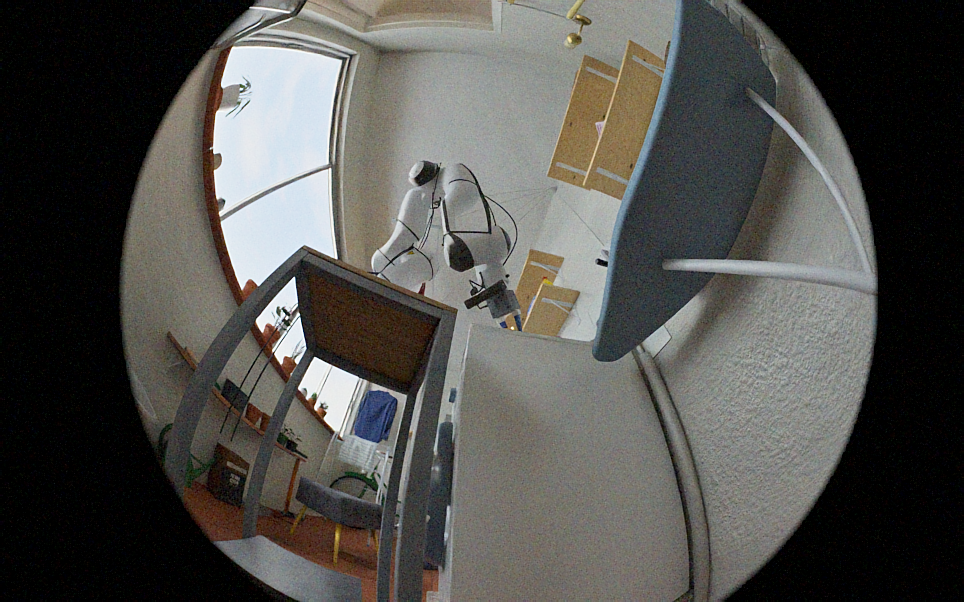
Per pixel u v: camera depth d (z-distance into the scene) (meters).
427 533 0.280
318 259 0.382
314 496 0.633
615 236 0.378
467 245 0.573
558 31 0.630
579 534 0.250
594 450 0.402
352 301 0.458
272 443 0.303
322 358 0.558
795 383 0.148
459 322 2.945
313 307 0.472
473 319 2.912
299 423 1.239
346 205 1.684
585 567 0.189
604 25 0.445
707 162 0.262
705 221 0.333
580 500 0.309
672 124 0.237
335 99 1.041
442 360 0.376
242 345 0.718
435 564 0.261
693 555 0.141
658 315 0.484
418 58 1.185
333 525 1.023
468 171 0.720
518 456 0.373
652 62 0.490
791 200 0.174
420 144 1.690
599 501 0.307
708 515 0.198
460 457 0.349
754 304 0.299
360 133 1.467
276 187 0.862
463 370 0.563
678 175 0.289
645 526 0.248
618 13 0.320
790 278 0.124
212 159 0.266
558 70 1.209
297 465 1.011
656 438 0.434
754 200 0.289
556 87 1.383
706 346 0.425
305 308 0.438
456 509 0.270
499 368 0.531
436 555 0.257
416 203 0.782
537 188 1.953
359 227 2.050
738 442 0.239
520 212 2.096
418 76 1.298
